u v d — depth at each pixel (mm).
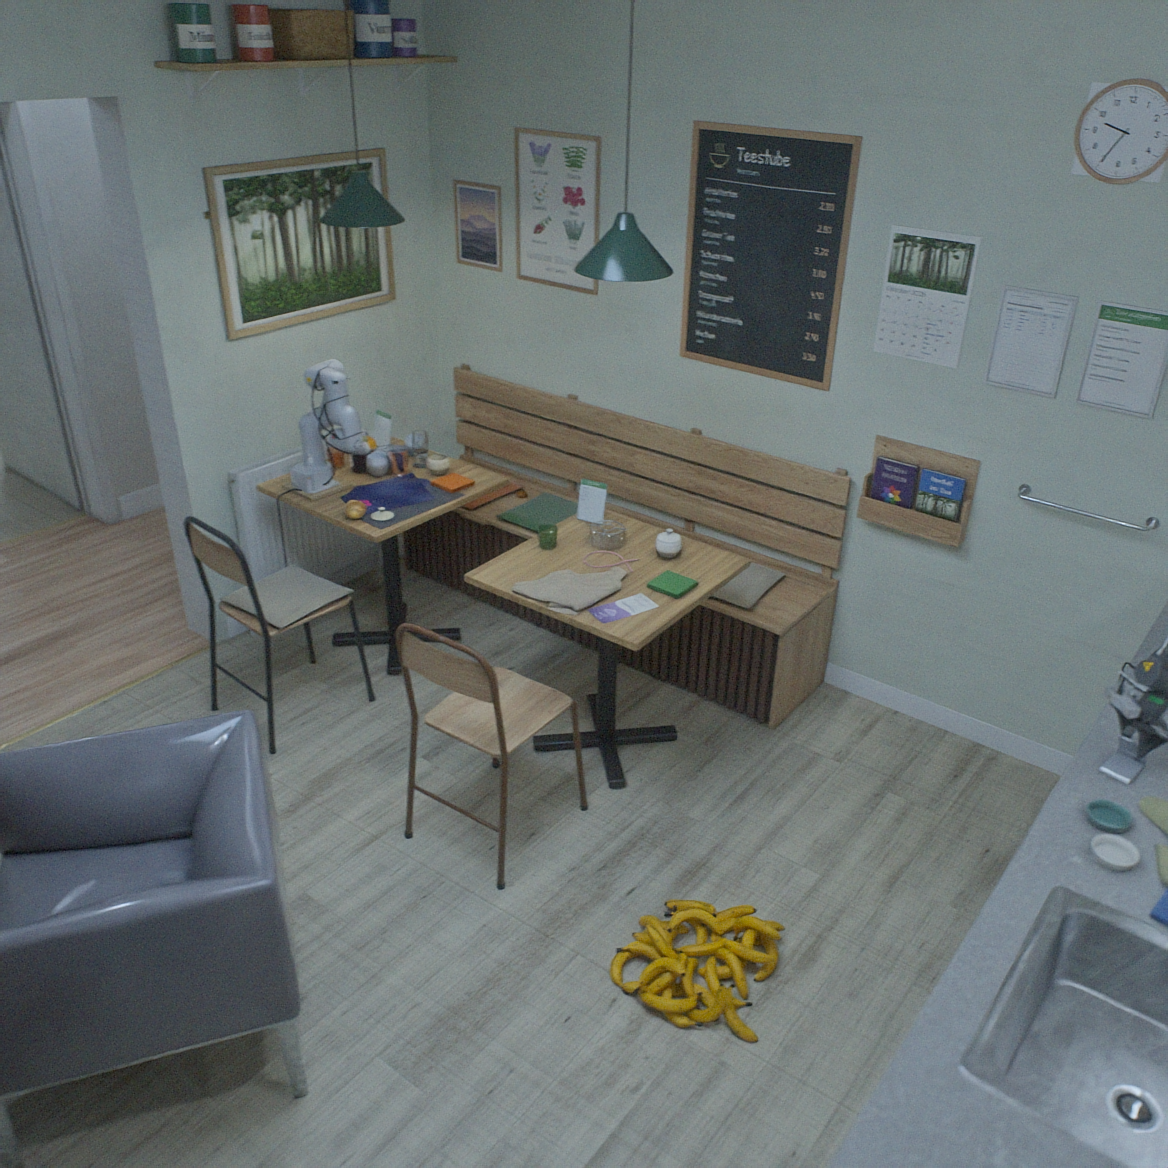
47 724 3943
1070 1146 1614
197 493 4165
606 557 3633
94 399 5163
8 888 2610
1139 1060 1947
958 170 3285
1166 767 2434
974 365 3479
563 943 3091
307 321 4335
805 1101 2665
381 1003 2891
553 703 3362
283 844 3421
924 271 3459
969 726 3987
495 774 3757
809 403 3902
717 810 3619
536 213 4340
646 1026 2848
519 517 4490
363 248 4435
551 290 4448
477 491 4093
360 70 4170
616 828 3528
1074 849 2188
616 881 3315
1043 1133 1631
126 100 3482
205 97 3696
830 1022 2874
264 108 3889
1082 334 3242
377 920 3150
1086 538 3465
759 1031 2843
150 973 2275
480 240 4579
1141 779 2394
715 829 3535
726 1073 2729
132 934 2215
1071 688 3690
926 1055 1748
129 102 3492
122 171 3597
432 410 5079
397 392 4860
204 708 4059
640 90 3850
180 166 3700
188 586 4423
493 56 4189
